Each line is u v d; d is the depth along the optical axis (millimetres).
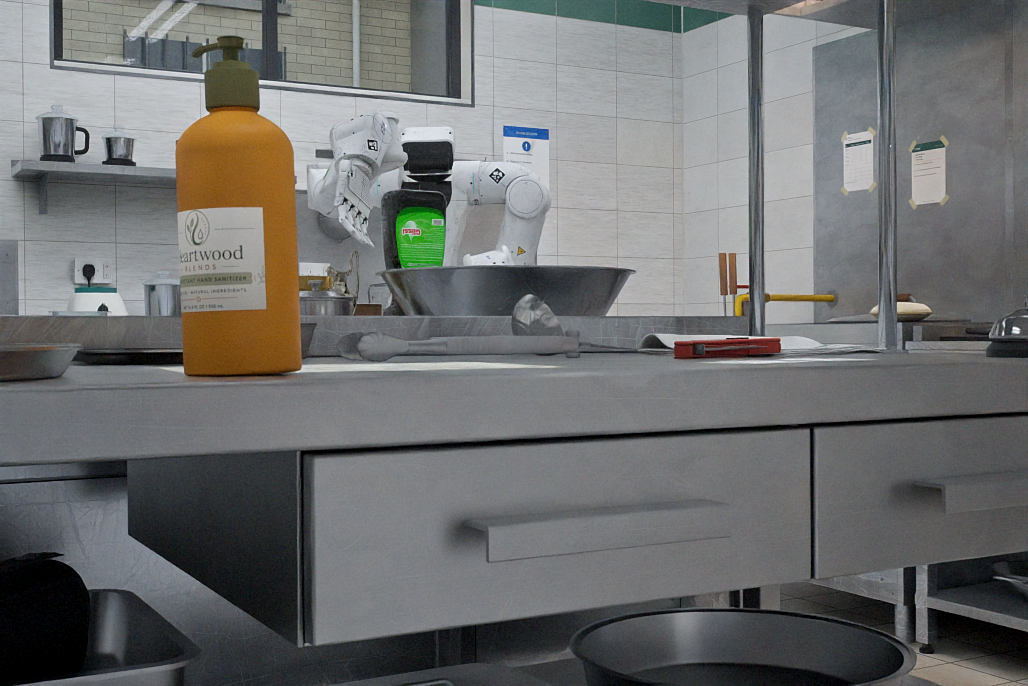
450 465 824
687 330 1745
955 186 4153
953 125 4158
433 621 818
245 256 813
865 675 1427
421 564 814
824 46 4690
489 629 1606
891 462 1018
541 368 957
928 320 3660
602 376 872
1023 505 1096
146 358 1160
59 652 1048
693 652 1536
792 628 1516
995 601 3254
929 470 1039
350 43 8190
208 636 1430
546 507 860
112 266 4298
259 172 817
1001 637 3508
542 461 858
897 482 1021
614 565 887
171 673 965
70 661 1064
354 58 8146
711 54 5293
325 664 1499
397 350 1231
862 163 4522
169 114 4390
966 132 4110
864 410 993
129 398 715
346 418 780
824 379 972
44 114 4188
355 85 8146
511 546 807
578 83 5212
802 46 4798
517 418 839
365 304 2139
